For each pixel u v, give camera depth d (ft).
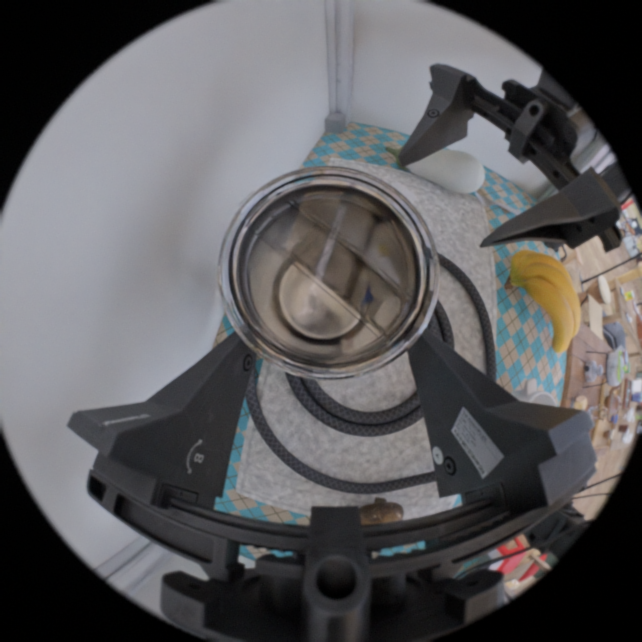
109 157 0.178
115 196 0.238
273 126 0.611
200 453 0.174
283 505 0.653
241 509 0.660
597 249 3.532
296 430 0.723
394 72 0.629
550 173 0.171
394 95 0.802
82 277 0.229
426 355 0.247
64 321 0.203
